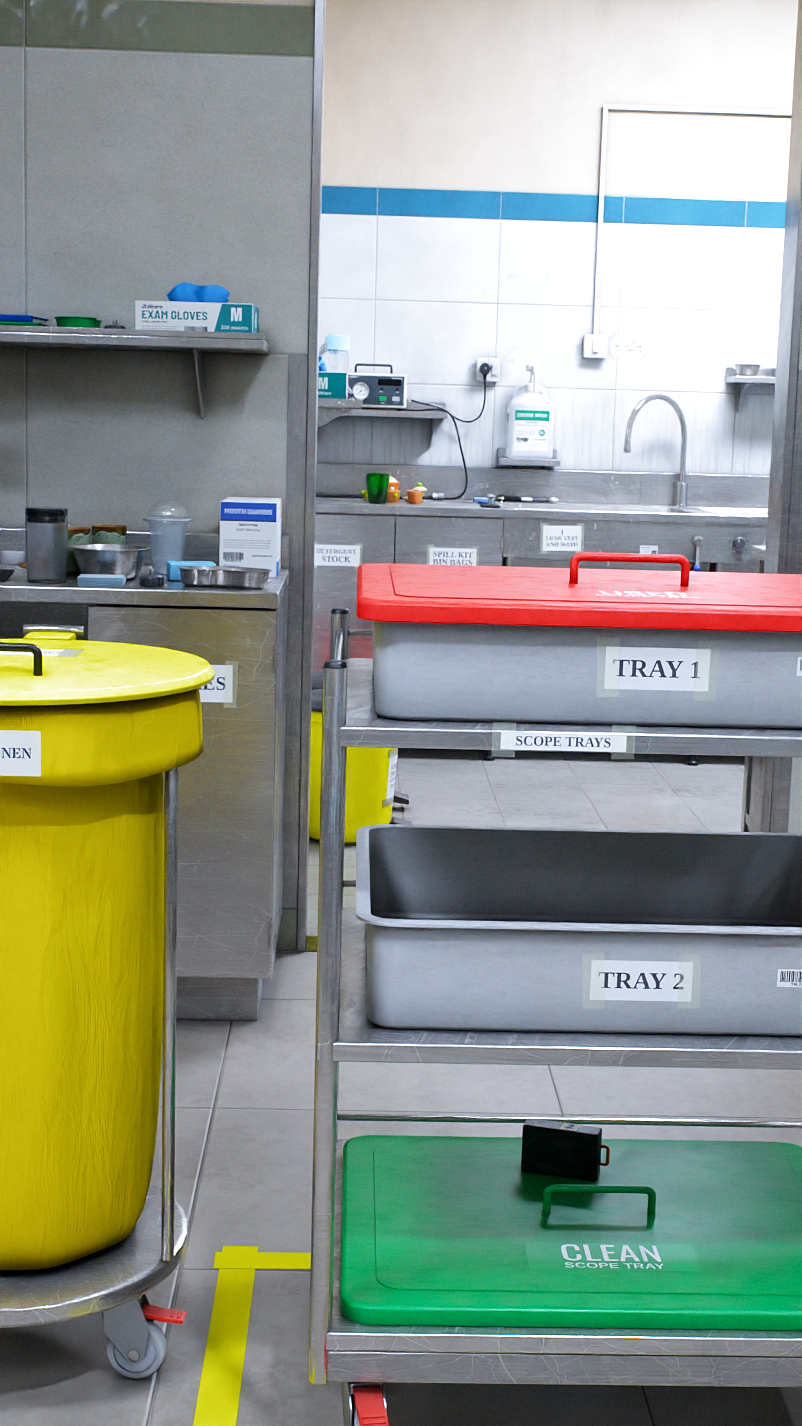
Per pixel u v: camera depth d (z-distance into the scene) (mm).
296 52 3756
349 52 6584
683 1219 2249
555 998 1980
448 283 6719
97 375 3850
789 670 1928
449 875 2415
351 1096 3208
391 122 6627
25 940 2066
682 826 5450
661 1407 2221
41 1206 2132
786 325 3918
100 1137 2159
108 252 3810
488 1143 2472
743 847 2421
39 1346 2322
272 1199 2777
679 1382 2016
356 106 6615
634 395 6804
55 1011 2088
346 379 4853
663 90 6635
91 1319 2395
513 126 6641
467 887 2417
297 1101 3177
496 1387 2256
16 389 3850
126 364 3848
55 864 2063
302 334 3848
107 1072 2149
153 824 2175
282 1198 2782
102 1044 2139
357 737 1887
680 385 6802
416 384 6775
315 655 6309
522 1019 1984
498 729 1893
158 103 3764
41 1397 2203
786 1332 2024
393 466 6806
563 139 6653
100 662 2132
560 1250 2155
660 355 6783
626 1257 2141
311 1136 3024
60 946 2080
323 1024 1935
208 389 3861
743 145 6674
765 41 6617
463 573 2225
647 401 6602
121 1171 2194
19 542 3886
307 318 3843
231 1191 2802
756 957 1977
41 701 1971
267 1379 2259
